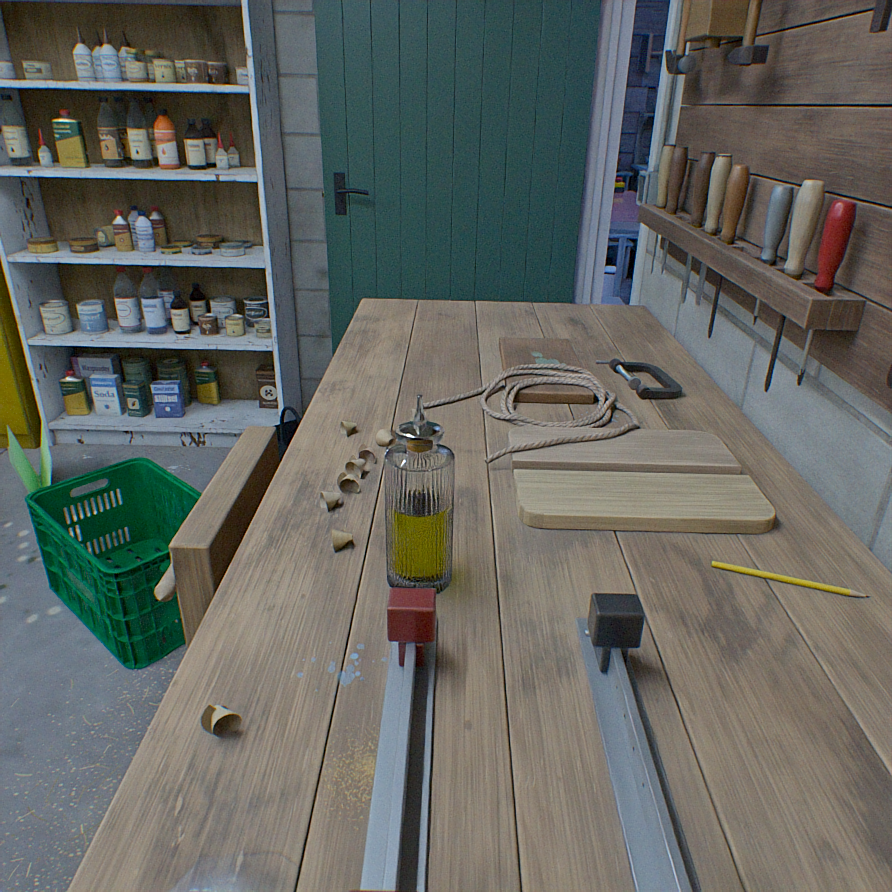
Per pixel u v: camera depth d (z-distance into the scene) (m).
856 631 0.662
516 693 0.584
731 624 0.668
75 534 2.127
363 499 0.864
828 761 0.529
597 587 0.715
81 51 2.437
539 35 2.409
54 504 2.051
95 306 2.784
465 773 0.513
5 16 2.547
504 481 0.912
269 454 1.017
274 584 0.708
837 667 0.619
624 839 0.466
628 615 0.570
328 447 0.991
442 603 0.687
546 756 0.528
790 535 0.810
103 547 2.289
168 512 2.186
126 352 3.094
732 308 1.197
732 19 1.072
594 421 1.078
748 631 0.660
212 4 2.505
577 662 0.618
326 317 3.022
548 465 0.927
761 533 0.811
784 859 0.459
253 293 2.972
